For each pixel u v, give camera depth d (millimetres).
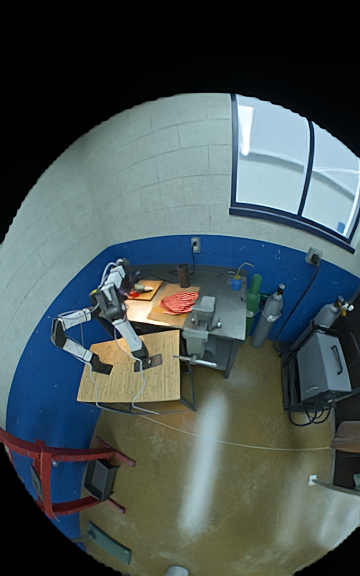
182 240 1005
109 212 795
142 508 795
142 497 866
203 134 326
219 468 1057
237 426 1267
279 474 962
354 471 421
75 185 400
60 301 729
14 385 301
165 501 868
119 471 986
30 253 317
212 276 1168
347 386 637
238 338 805
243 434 1220
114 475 952
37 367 552
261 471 1006
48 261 513
